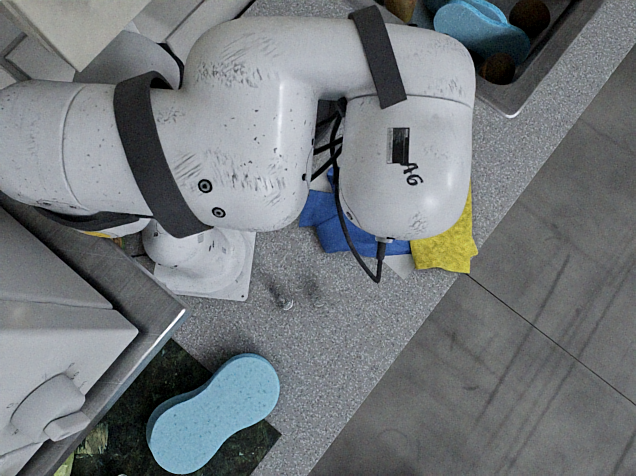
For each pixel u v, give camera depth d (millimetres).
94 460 761
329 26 255
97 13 262
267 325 804
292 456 765
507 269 1736
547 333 1693
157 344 420
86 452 763
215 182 262
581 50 901
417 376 1665
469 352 1680
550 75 892
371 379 787
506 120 874
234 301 812
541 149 864
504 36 1008
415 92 253
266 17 266
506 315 1705
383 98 252
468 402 1648
